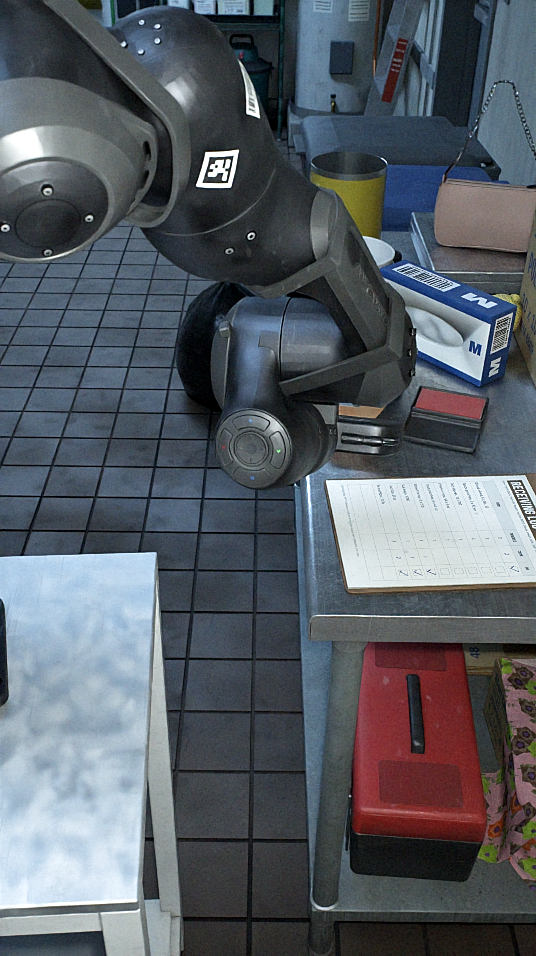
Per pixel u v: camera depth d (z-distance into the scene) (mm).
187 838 1771
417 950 1599
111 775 833
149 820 1800
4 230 461
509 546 1140
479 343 1437
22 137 433
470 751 1486
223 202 579
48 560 1074
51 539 2500
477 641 1066
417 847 1433
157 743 1246
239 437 792
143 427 2971
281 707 2035
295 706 2038
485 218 1735
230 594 2332
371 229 1874
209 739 1961
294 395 834
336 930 1630
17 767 839
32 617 997
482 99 3292
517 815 1504
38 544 2481
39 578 1049
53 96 442
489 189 1707
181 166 528
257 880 1701
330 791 1277
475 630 1055
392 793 1417
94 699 905
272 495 2679
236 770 1899
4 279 3920
